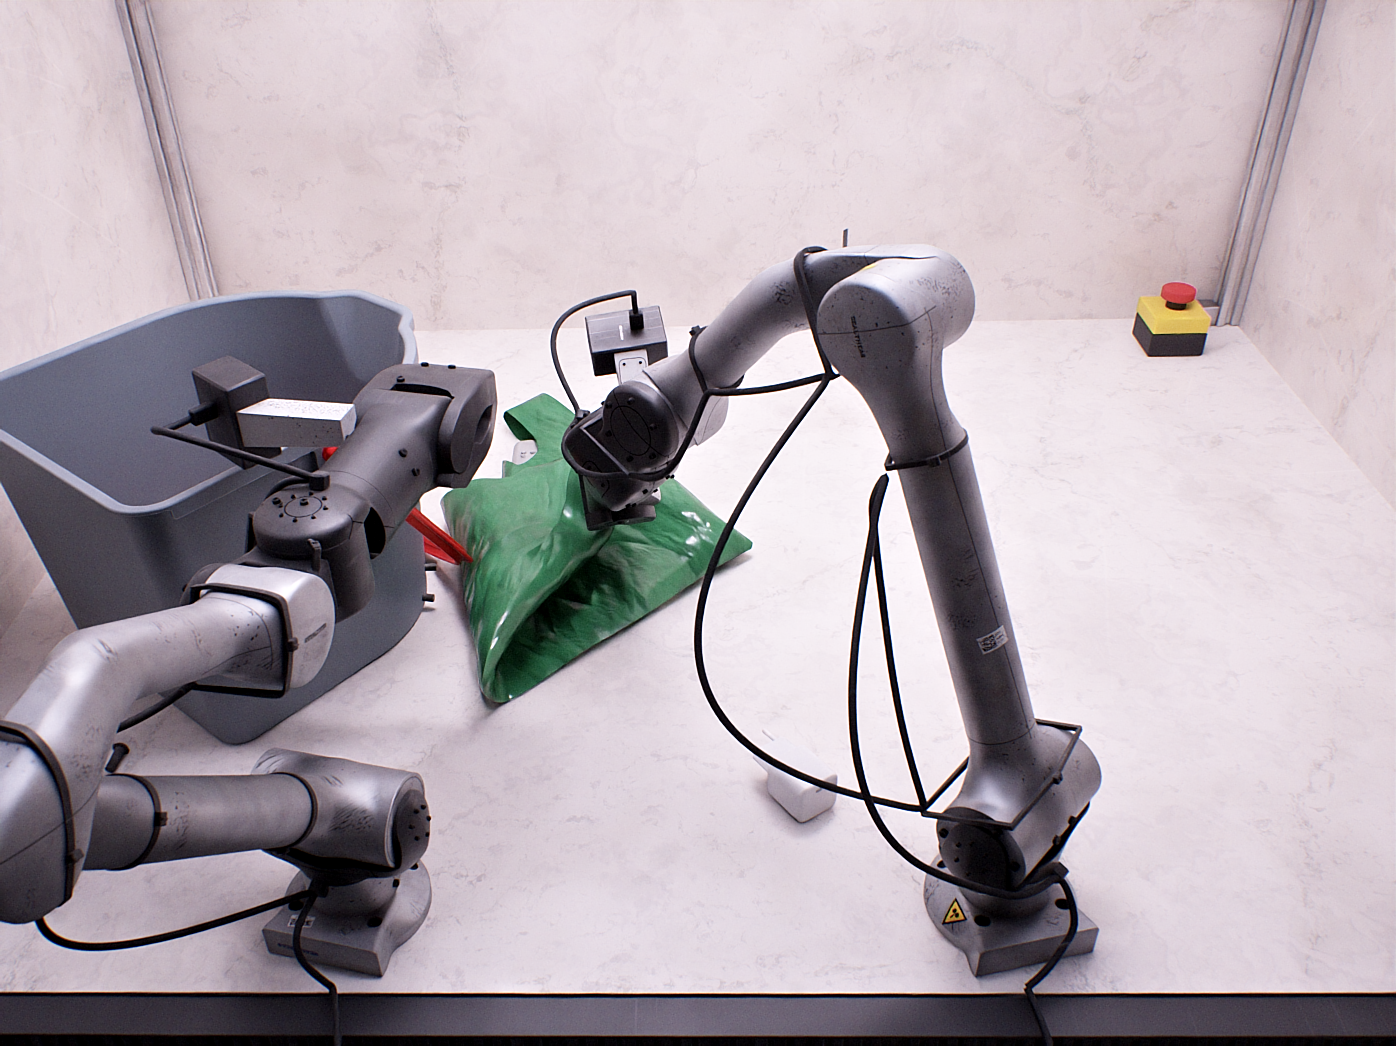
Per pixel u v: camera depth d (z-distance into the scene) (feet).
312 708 3.611
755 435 4.801
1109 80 4.952
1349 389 4.547
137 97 4.959
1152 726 3.453
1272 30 4.832
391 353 3.863
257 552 2.502
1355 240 4.496
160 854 2.080
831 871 3.074
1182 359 5.206
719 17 4.847
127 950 2.941
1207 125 5.045
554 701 3.606
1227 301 5.374
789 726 3.495
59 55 4.332
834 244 5.365
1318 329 4.763
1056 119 5.043
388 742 3.488
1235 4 4.781
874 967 2.846
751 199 5.259
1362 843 3.096
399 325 3.707
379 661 3.773
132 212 4.900
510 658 3.749
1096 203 5.238
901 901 2.994
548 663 3.724
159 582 3.095
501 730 3.514
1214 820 3.171
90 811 1.783
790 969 2.848
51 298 4.255
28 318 4.101
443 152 5.172
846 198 5.248
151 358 3.832
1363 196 4.441
